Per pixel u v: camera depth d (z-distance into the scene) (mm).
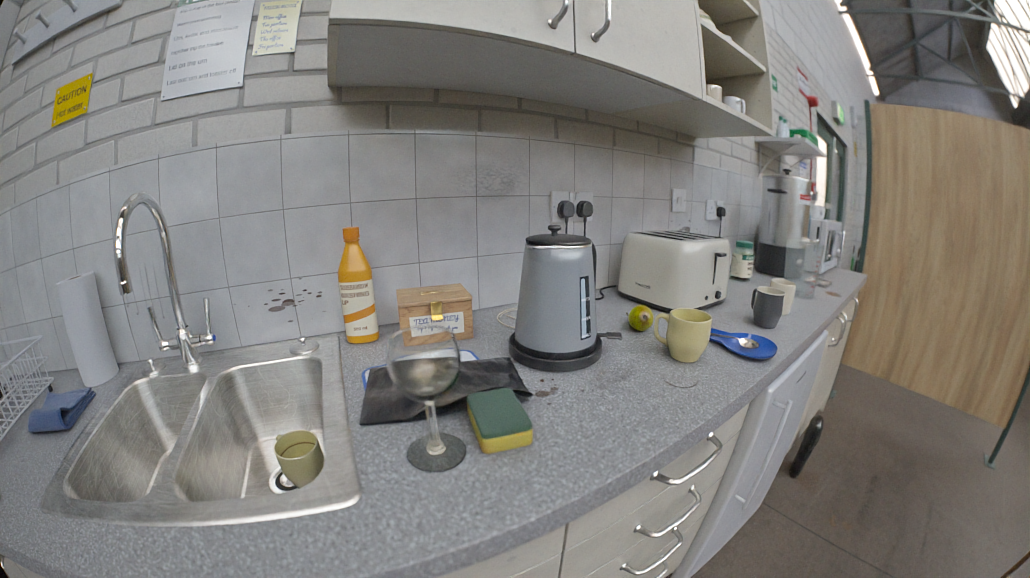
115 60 299
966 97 2464
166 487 229
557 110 898
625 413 466
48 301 297
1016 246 491
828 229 1266
